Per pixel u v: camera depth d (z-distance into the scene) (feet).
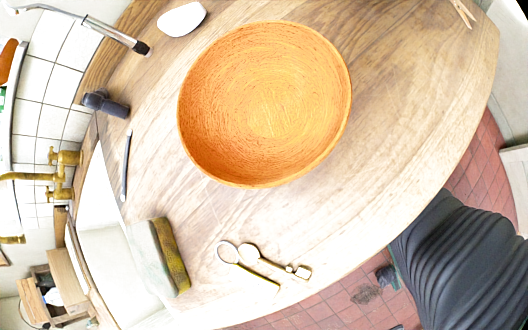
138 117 0.768
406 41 0.317
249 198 0.516
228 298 0.532
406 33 0.312
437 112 0.294
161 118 0.688
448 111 0.274
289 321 3.170
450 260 0.528
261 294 0.471
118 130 0.858
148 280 0.561
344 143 0.418
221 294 0.543
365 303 2.540
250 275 0.484
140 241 0.572
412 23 0.292
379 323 2.283
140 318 1.336
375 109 0.383
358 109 0.403
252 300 0.496
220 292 0.545
